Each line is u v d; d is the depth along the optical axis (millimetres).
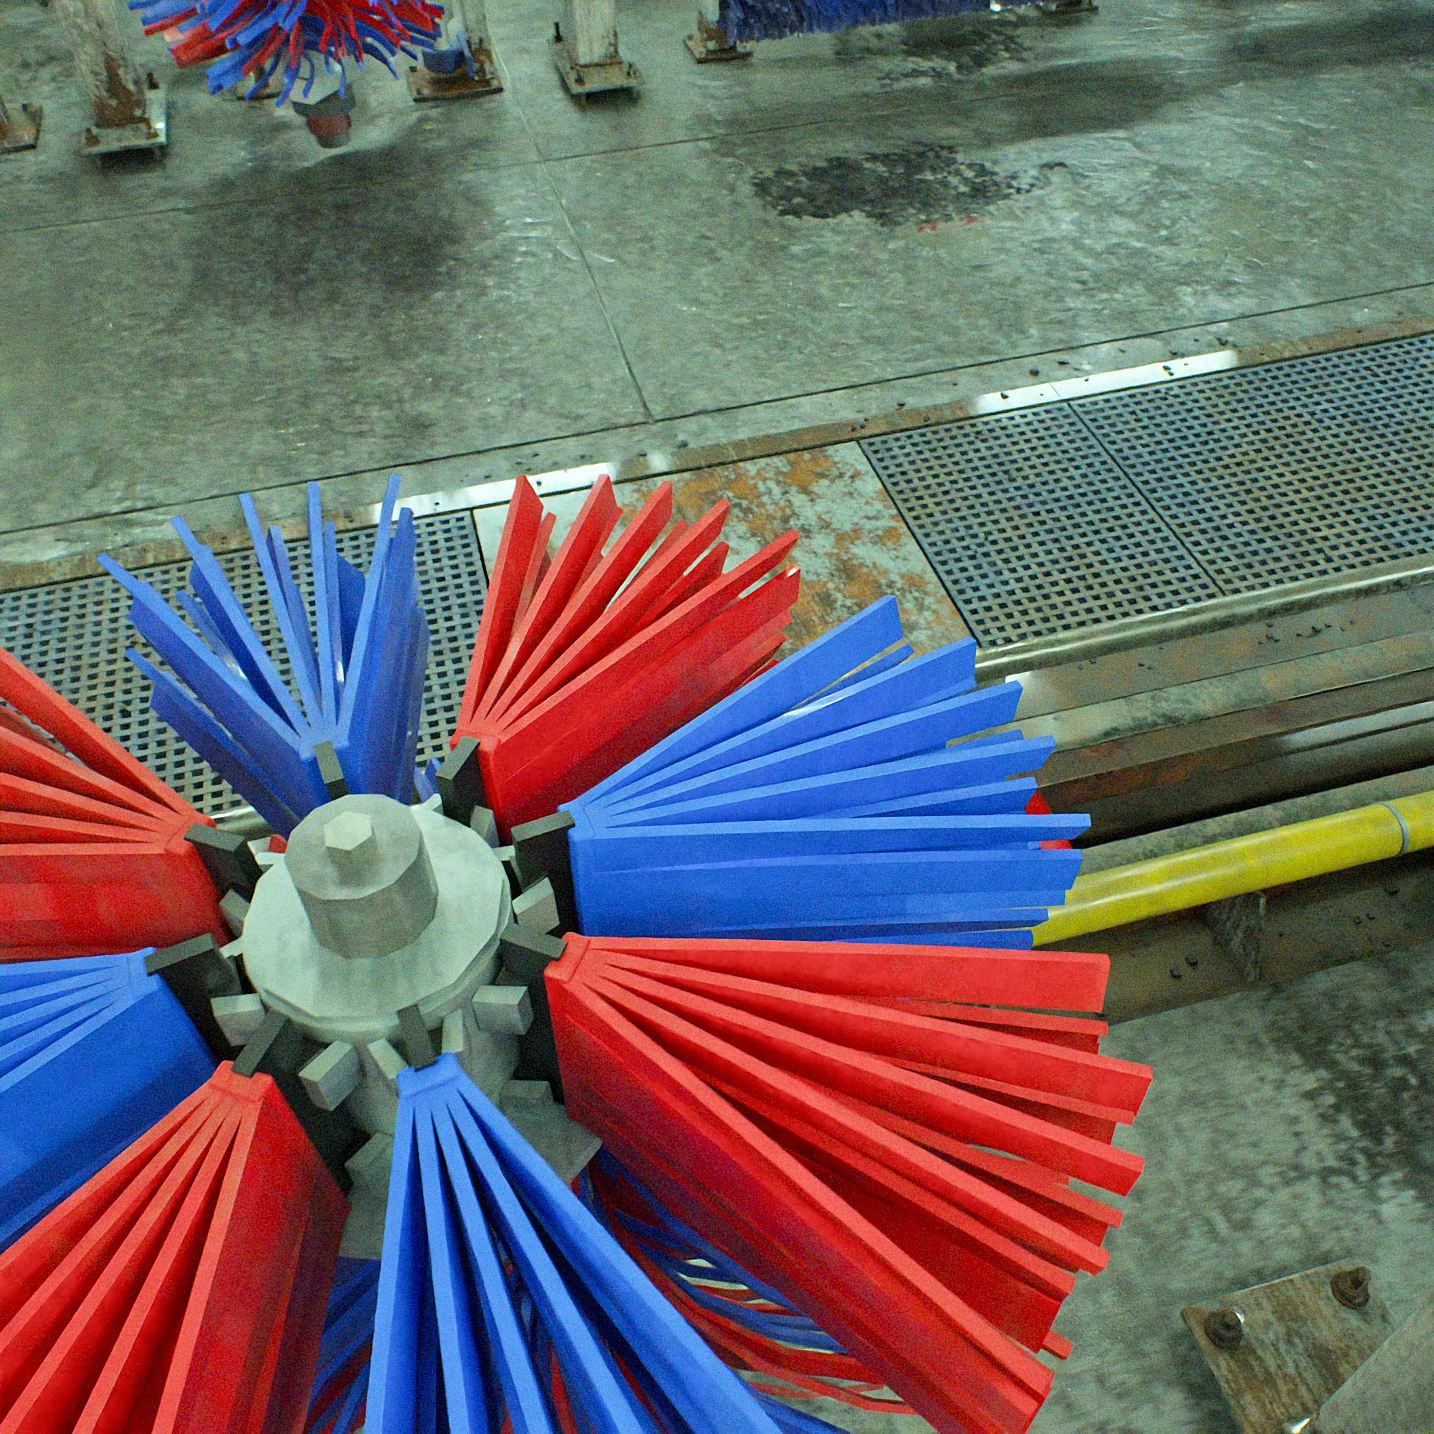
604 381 2244
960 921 680
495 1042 617
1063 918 1326
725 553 813
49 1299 475
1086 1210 524
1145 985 1453
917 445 2109
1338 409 2150
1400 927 1499
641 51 3245
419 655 862
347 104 2763
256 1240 523
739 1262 737
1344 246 2502
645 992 553
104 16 2743
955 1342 488
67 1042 542
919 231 2585
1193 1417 1126
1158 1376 1148
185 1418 458
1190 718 1679
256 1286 520
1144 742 1652
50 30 3406
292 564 1928
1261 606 1653
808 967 570
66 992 560
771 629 818
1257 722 1672
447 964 573
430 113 3017
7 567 1935
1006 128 2897
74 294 2480
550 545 1945
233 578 1916
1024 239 2552
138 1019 560
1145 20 3304
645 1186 704
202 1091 525
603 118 2981
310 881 551
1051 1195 527
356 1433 1131
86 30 2752
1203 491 2006
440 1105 518
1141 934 1499
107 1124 581
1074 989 572
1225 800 1817
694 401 2197
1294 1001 1397
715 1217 596
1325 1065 1346
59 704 682
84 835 621
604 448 2110
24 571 1926
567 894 642
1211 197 2651
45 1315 475
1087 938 1485
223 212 2699
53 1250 495
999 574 1893
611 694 711
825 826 615
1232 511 1965
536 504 821
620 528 1969
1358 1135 1294
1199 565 1892
